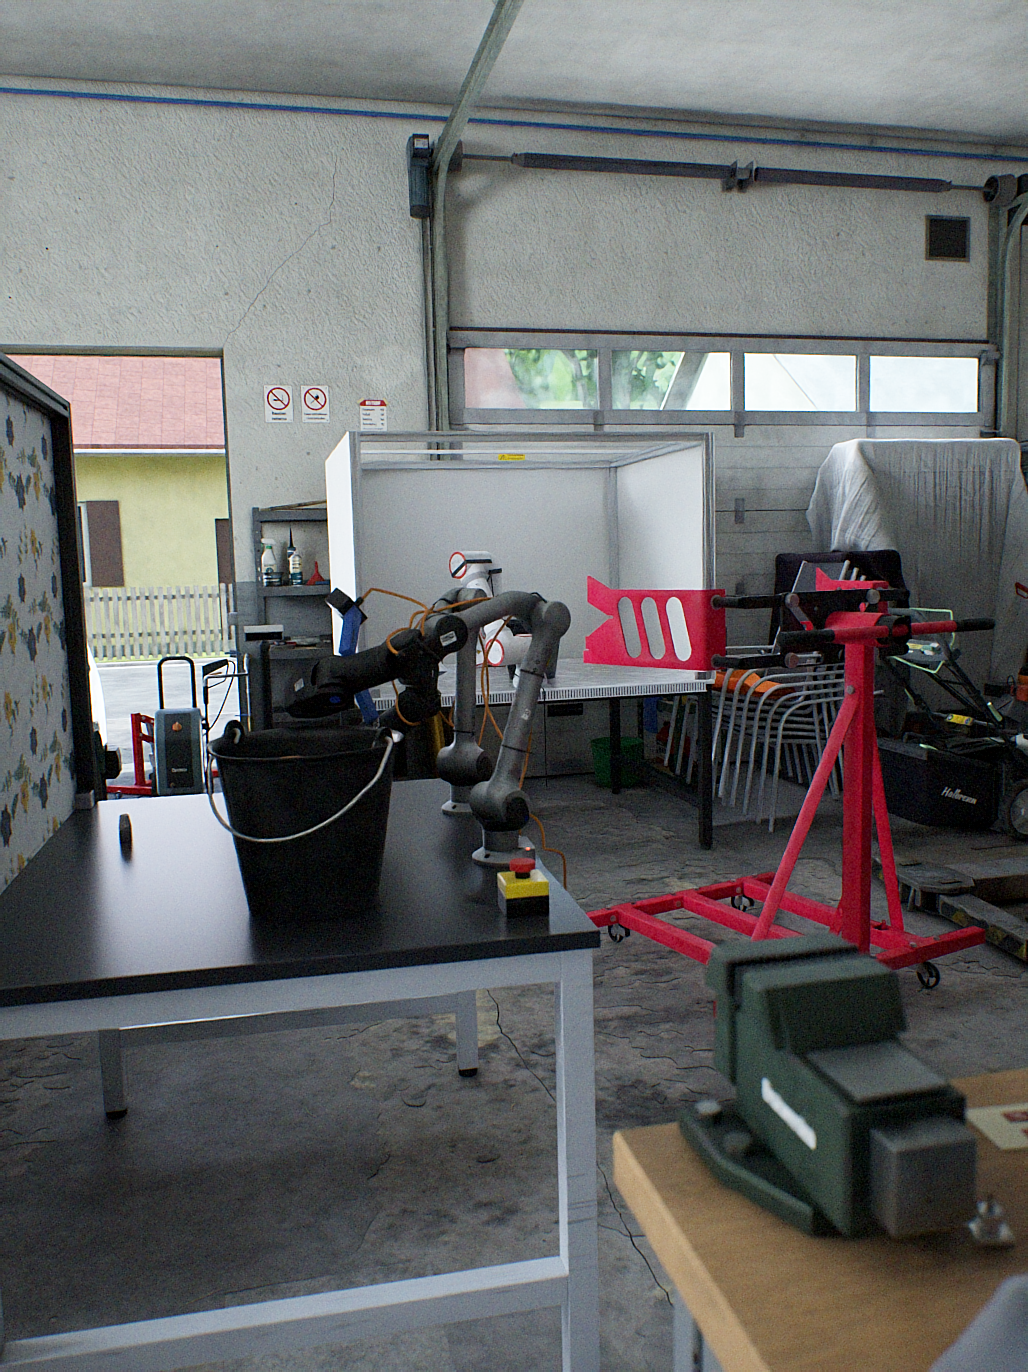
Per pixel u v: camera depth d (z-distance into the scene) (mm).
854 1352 558
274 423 5993
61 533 2454
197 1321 1569
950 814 4830
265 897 1666
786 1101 686
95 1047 2996
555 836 5153
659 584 5348
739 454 6583
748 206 6493
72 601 2483
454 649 1848
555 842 5044
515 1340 1828
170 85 5689
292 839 1614
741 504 6617
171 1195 2278
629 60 5540
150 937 1610
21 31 5068
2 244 5588
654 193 6356
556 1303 1654
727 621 6680
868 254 6706
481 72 4691
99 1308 1932
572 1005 1607
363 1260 2049
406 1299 1606
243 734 1813
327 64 5496
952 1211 603
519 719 1964
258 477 6002
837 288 6681
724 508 6598
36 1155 2446
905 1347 561
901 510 6436
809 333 6671
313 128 5881
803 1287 609
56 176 5613
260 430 5980
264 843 1637
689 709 5894
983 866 4090
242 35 5168
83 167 5637
